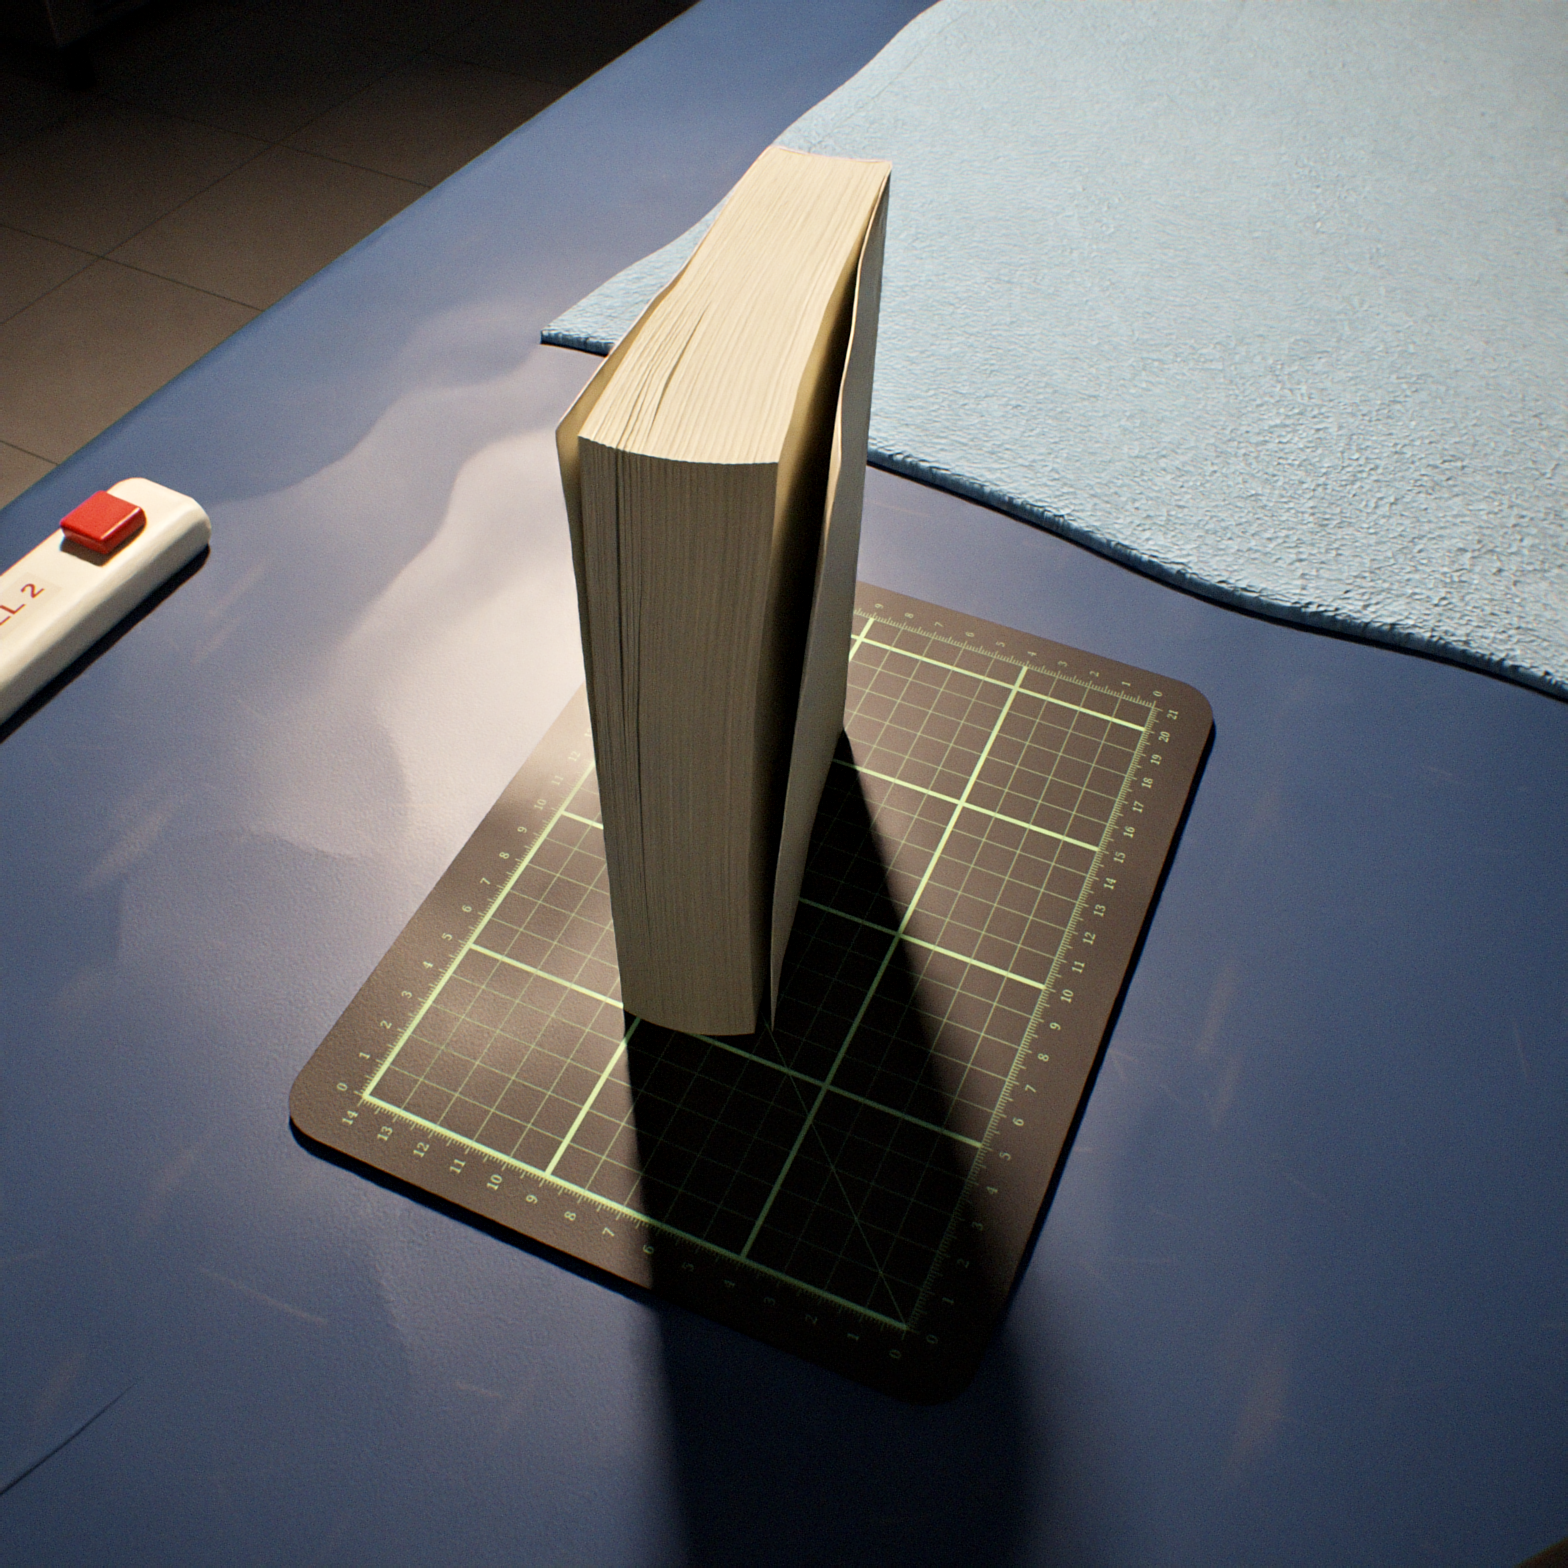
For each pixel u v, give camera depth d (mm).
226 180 1925
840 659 439
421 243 669
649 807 346
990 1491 335
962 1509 332
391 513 545
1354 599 517
